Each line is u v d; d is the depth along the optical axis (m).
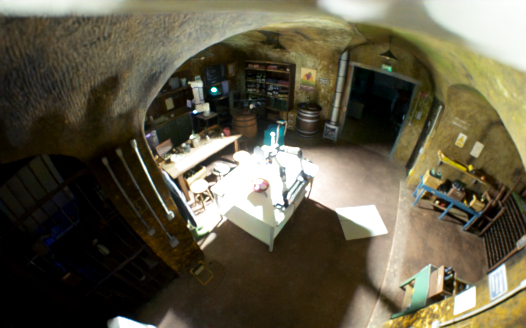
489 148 1.652
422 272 1.441
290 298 1.965
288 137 5.149
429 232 2.386
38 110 0.340
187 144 3.202
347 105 4.393
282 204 2.240
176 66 0.941
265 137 4.434
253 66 5.266
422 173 2.928
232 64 5.723
